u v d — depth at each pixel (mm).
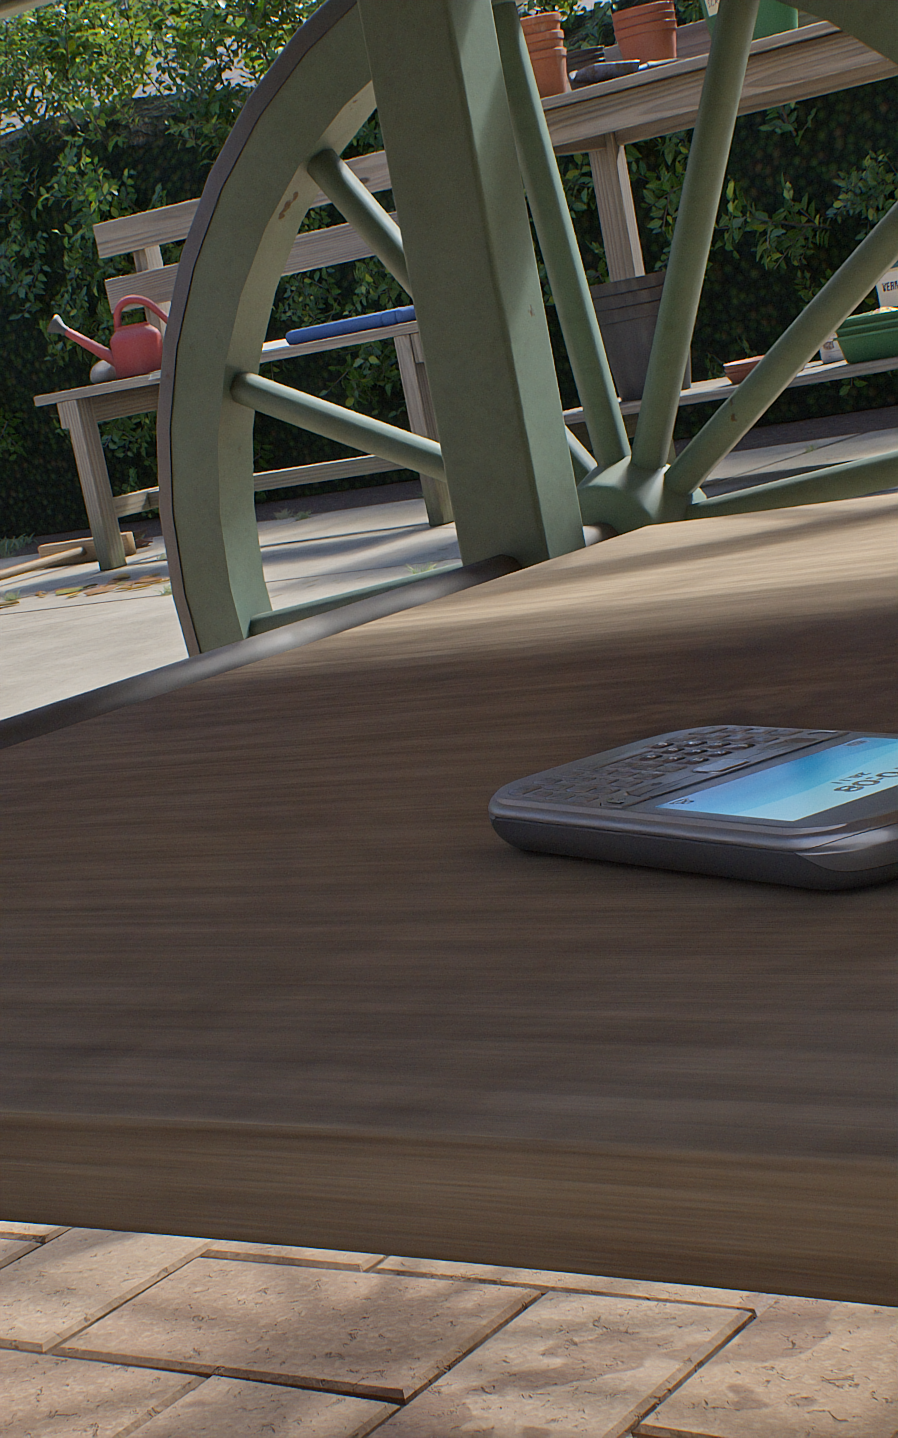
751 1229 319
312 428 1337
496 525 1145
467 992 416
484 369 1128
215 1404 1079
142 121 7938
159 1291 1227
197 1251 1274
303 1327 1144
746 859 440
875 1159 307
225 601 1391
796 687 647
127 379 6031
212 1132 375
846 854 424
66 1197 398
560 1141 336
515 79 1210
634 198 6775
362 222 1282
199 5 7795
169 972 472
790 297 6578
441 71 1105
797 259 6386
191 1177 380
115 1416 1091
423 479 5569
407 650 881
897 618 727
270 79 1287
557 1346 1067
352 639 947
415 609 1006
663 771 501
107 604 5241
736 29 1136
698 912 438
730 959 405
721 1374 1011
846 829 424
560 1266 340
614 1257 334
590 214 6874
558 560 1087
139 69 7727
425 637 908
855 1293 312
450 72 1102
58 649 4489
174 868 571
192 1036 423
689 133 6654
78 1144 393
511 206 1126
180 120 7846
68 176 7847
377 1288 1171
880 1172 306
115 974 479
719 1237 323
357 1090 374
